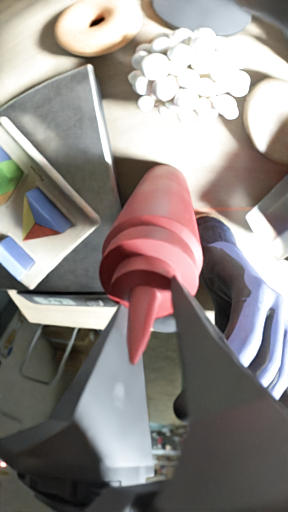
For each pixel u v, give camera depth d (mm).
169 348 2120
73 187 192
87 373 63
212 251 176
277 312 110
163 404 3756
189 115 135
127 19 83
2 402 933
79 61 136
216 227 221
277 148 164
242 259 155
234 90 107
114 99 169
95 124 151
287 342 111
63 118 147
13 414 987
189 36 78
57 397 1581
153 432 5396
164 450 5460
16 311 1291
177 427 6253
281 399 168
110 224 215
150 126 187
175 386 2905
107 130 178
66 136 158
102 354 68
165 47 86
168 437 5449
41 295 316
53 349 1693
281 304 115
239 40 103
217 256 159
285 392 171
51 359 1633
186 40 81
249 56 115
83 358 1611
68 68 141
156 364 2412
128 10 74
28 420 1111
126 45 124
